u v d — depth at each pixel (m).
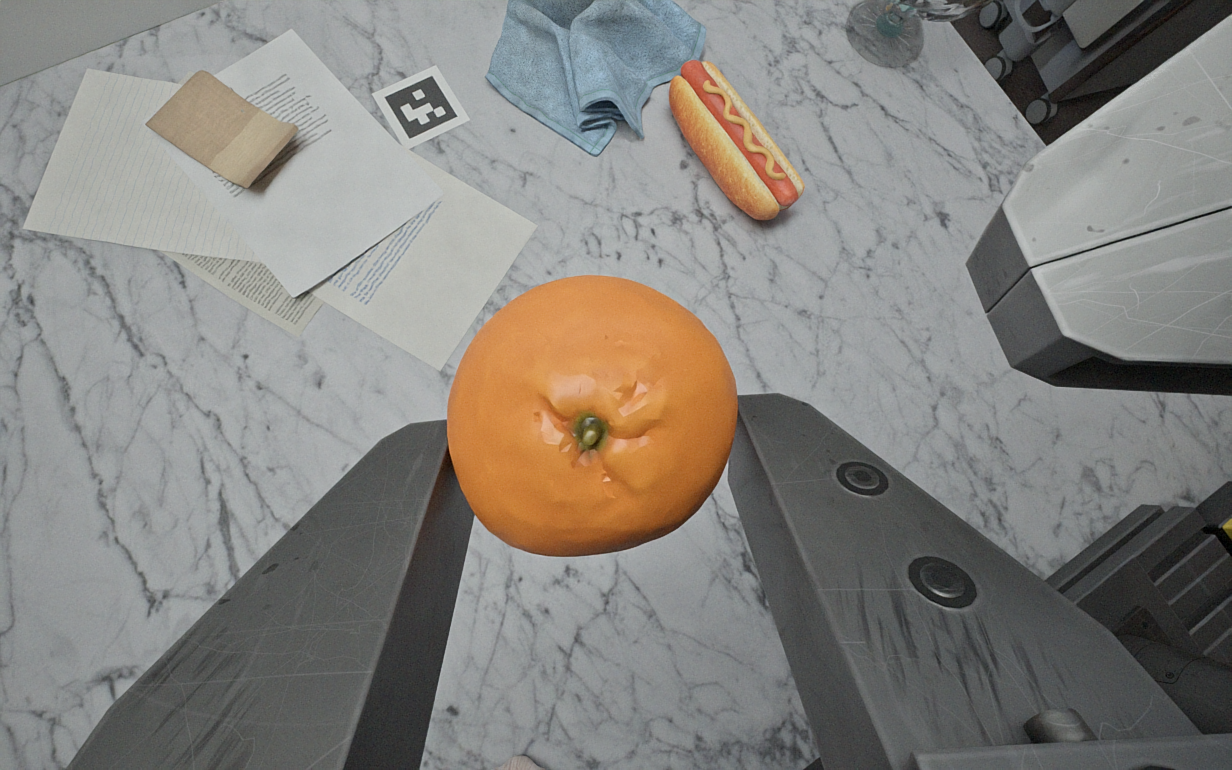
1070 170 0.076
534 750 0.383
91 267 0.425
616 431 0.085
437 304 0.441
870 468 0.096
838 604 0.074
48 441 0.397
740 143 0.447
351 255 0.440
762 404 0.114
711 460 0.097
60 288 0.420
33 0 0.411
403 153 0.465
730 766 0.392
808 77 0.516
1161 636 0.386
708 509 0.427
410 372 0.429
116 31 0.458
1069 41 1.459
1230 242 0.067
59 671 0.369
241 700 0.069
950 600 0.073
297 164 0.453
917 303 0.478
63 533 0.386
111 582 0.382
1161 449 0.469
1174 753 0.052
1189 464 0.469
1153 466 0.466
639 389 0.087
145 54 0.465
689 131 0.462
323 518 0.095
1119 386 0.086
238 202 0.443
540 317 0.096
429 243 0.451
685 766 0.389
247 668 0.073
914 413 0.457
